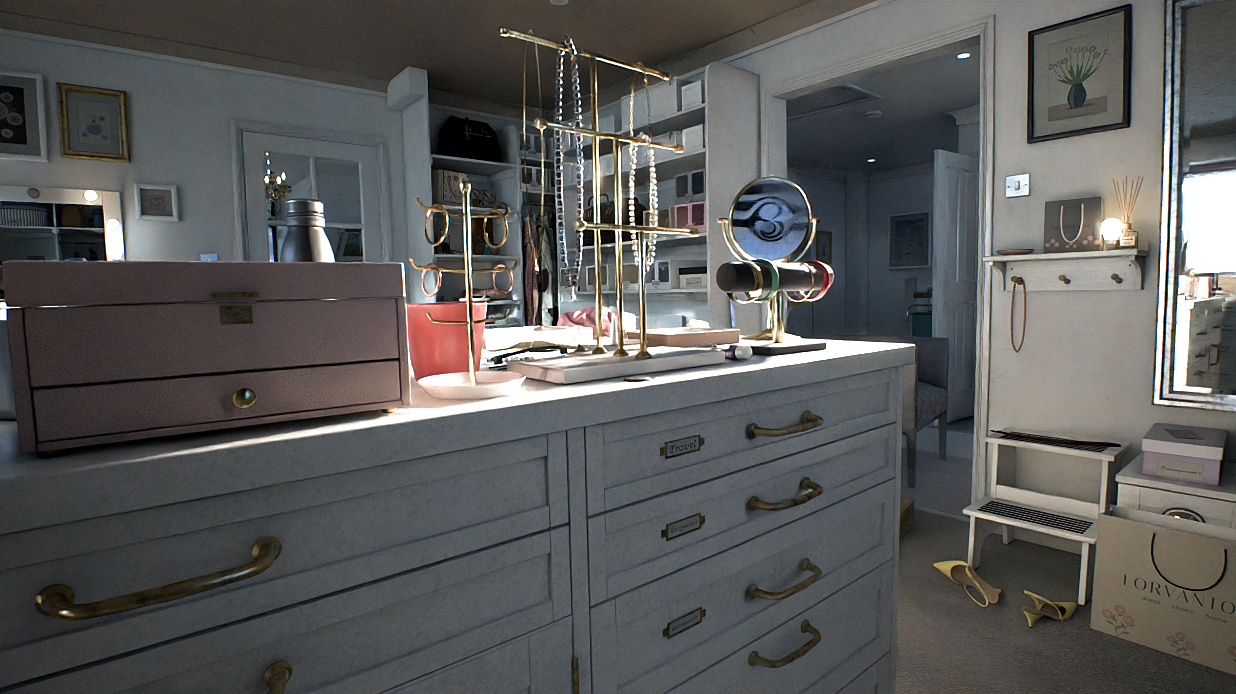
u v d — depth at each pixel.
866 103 4.594
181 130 3.272
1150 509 1.832
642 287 0.798
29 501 0.373
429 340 0.729
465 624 0.594
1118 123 2.120
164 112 3.219
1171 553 1.646
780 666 0.859
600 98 4.284
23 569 0.387
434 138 4.178
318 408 0.517
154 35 3.088
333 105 3.758
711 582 0.813
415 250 4.000
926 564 2.271
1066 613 1.850
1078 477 2.306
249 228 3.507
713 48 3.465
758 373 0.829
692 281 3.244
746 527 0.854
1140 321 2.130
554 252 4.292
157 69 3.188
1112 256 2.088
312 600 0.502
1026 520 2.060
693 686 0.801
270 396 0.494
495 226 4.441
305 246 0.852
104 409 0.429
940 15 2.570
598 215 0.861
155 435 0.448
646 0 2.902
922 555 2.350
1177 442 1.809
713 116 3.078
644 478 0.731
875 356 1.028
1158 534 1.671
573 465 0.660
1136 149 2.103
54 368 0.411
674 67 3.723
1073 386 2.301
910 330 6.087
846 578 1.035
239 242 3.462
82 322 0.419
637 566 0.729
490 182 4.444
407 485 0.545
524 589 0.635
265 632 0.477
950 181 4.442
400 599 0.546
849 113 4.854
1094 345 2.241
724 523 0.833
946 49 2.619
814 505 0.960
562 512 0.654
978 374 2.554
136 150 3.152
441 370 0.738
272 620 0.480
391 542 0.544
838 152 6.253
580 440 0.664
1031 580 2.115
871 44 2.812
